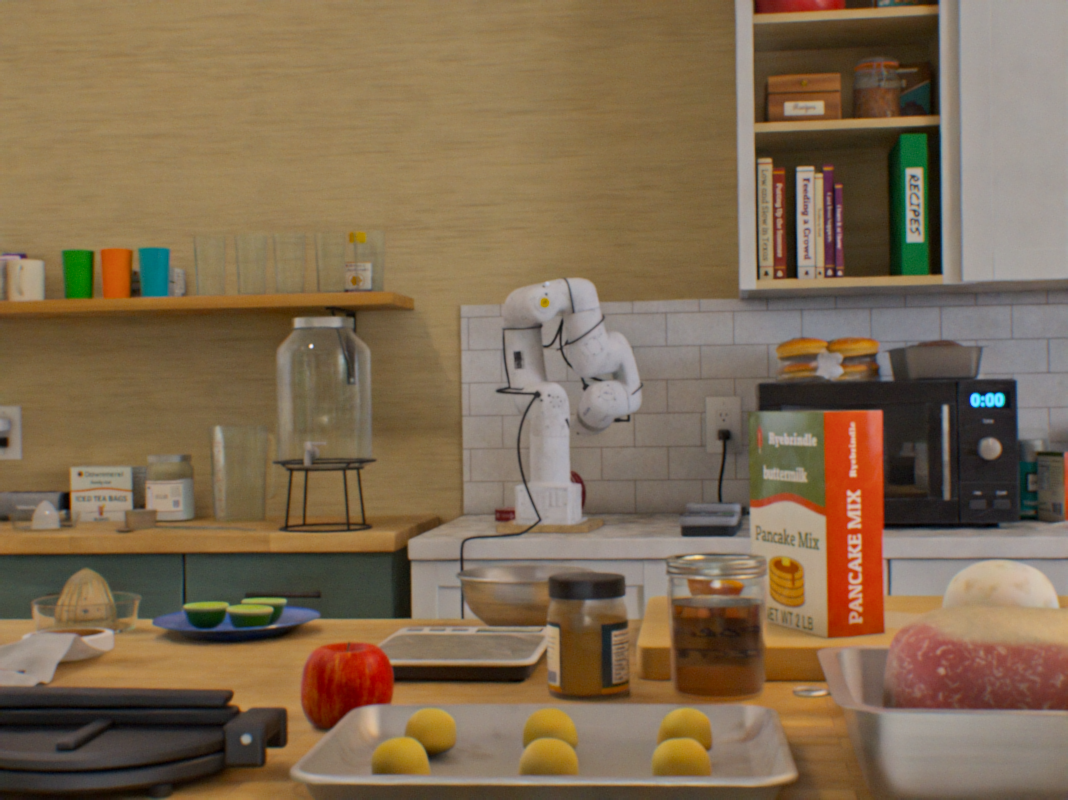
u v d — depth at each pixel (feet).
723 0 11.601
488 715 3.999
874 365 10.393
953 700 3.373
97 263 12.195
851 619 4.895
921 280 10.428
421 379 11.883
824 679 4.724
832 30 10.887
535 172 11.774
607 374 11.684
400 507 11.904
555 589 4.508
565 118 11.746
